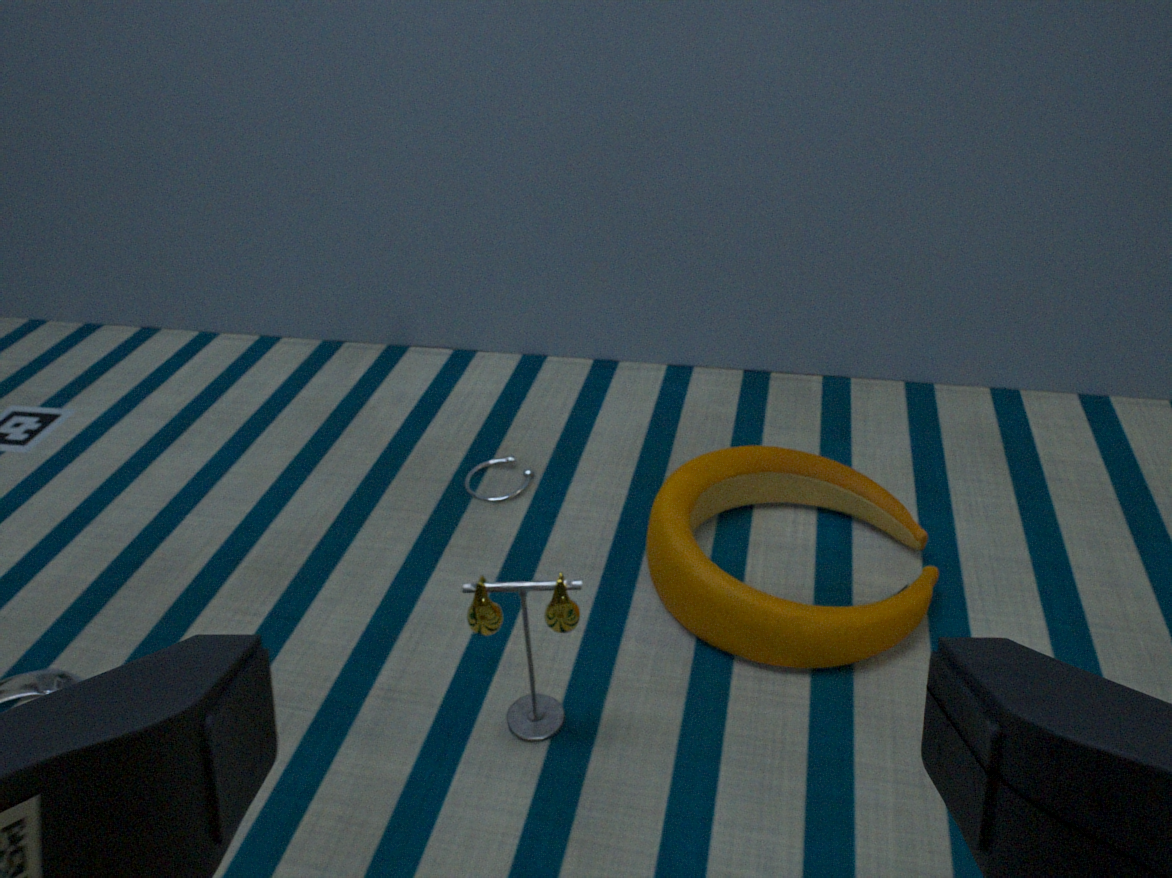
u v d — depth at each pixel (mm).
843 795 445
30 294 915
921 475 649
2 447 737
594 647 531
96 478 695
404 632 548
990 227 672
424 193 759
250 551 616
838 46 630
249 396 785
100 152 808
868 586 561
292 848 436
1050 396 724
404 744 482
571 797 451
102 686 105
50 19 751
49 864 91
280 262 828
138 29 738
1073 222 657
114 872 95
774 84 653
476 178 742
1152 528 592
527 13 664
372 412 754
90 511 662
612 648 530
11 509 668
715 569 512
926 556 580
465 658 529
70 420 766
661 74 666
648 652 526
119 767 94
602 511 633
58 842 91
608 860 423
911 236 689
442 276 798
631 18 650
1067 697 100
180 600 580
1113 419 694
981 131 639
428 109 720
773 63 645
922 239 688
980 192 661
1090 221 654
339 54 712
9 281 912
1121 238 656
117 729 95
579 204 734
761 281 734
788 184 688
